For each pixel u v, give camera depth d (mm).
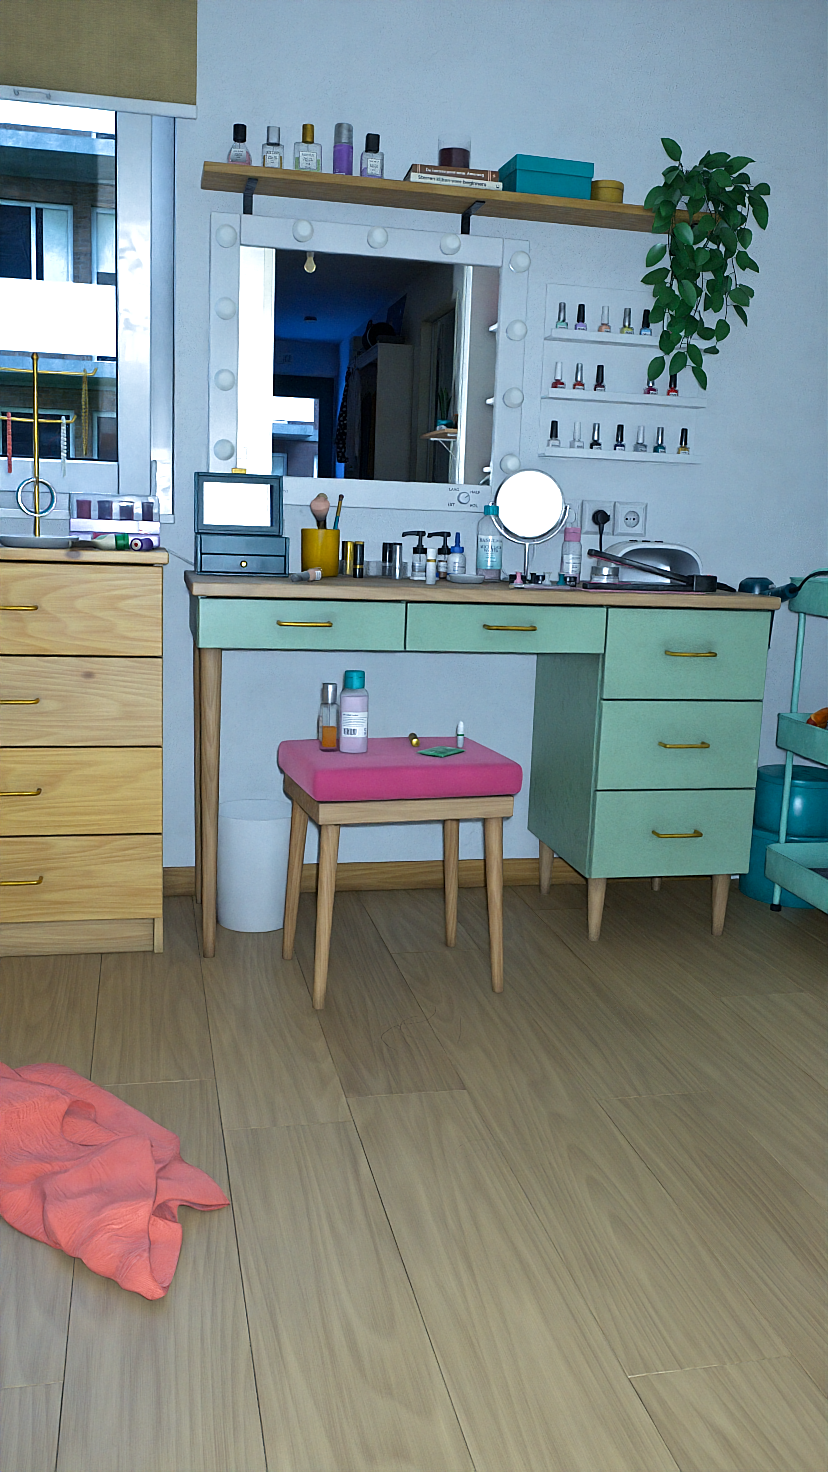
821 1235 1548
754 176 2830
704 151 2793
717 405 2910
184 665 2743
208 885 2412
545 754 2827
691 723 2541
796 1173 1698
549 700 2799
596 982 2390
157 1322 1333
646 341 2782
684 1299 1409
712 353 2773
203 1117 1794
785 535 3008
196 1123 1776
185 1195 1532
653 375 2713
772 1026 2207
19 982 2276
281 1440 1168
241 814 2721
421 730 2892
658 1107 1880
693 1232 1546
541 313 2778
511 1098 1892
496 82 2665
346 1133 1764
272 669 2789
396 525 2792
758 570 3009
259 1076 1933
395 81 2619
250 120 2569
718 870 2617
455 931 2546
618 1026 2182
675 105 2760
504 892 2954
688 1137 1790
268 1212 1555
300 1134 1756
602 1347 1320
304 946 2529
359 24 2582
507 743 2946
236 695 2781
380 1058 2016
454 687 2891
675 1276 1452
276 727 2815
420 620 2375
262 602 2302
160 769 2374
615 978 2415
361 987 2319
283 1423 1190
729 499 2959
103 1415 1191
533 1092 1915
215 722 2354
